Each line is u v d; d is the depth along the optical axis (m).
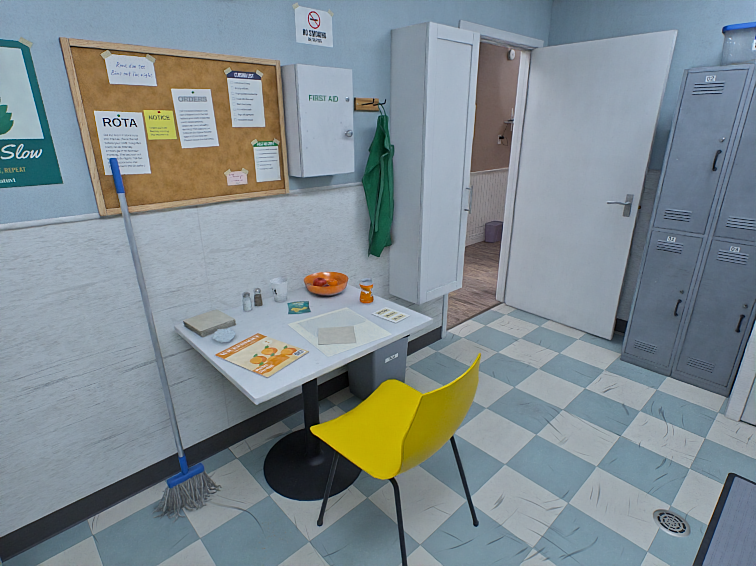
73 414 1.641
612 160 2.906
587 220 3.123
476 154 5.337
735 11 2.456
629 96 2.745
